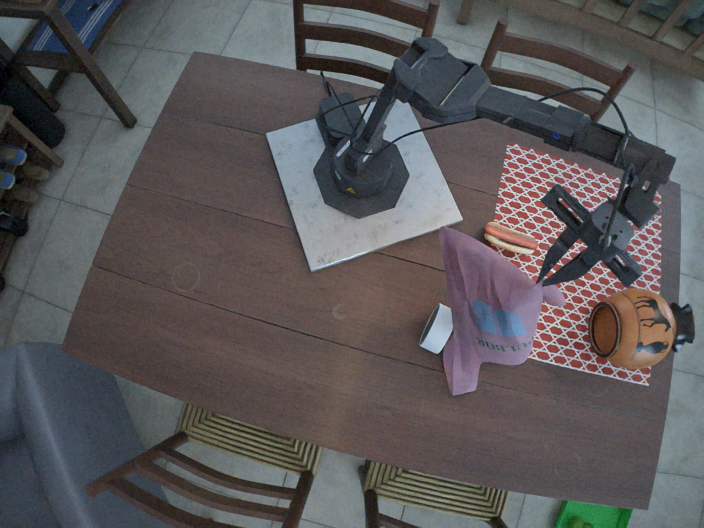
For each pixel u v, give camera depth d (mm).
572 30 2132
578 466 827
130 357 874
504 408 864
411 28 2081
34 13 1126
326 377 876
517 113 509
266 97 1064
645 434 845
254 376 872
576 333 910
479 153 1032
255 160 1012
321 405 860
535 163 1028
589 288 941
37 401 859
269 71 1088
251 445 1106
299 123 1023
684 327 790
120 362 870
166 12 2099
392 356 891
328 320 910
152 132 1031
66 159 1834
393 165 986
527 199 999
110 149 1850
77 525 783
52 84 1892
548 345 902
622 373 885
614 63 2078
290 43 2034
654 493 1465
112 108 1729
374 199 961
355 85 1079
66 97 1937
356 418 854
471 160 1025
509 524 1444
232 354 884
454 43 2060
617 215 409
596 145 462
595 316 868
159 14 2095
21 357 886
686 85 2069
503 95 528
